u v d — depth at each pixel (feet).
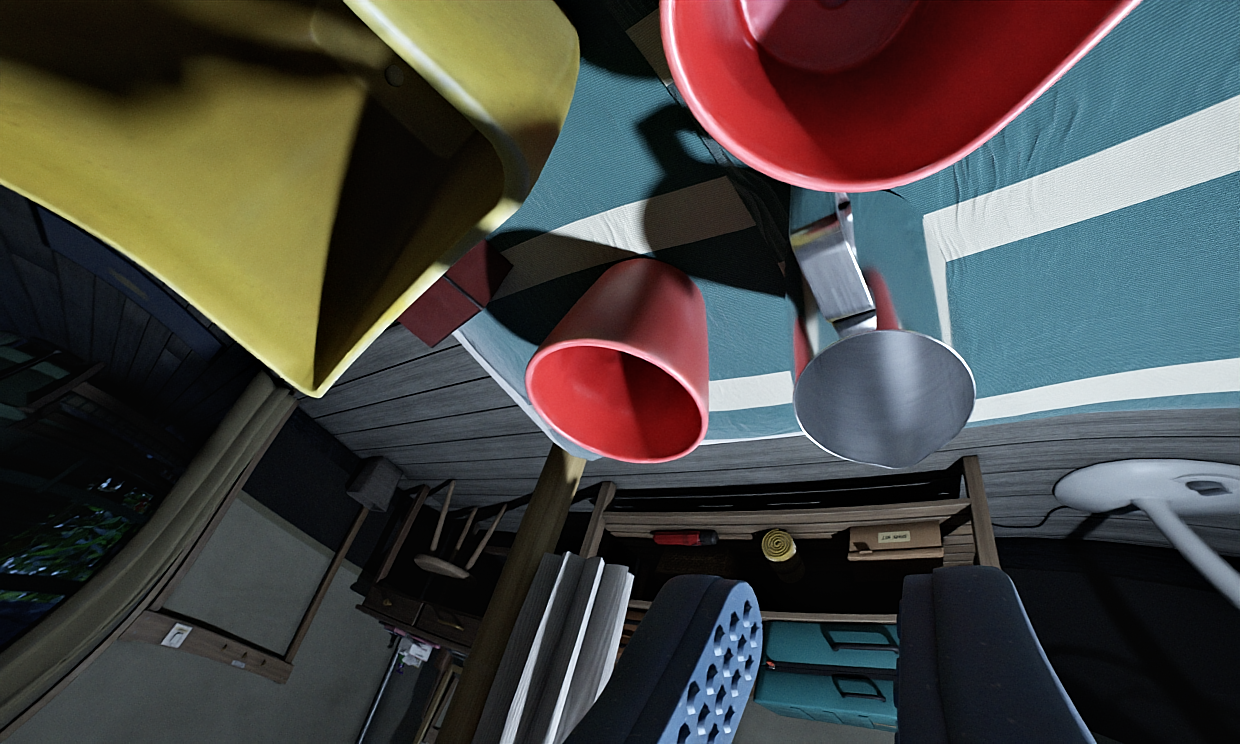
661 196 0.847
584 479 5.990
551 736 1.162
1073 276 0.663
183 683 5.127
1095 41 0.289
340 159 0.769
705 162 0.768
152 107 0.579
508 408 5.199
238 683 5.588
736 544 5.084
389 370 5.367
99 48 0.543
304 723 6.200
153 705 4.895
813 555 4.798
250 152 0.662
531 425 5.334
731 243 0.879
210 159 0.620
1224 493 2.852
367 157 0.804
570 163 0.845
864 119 0.473
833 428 0.690
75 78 0.537
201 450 5.203
